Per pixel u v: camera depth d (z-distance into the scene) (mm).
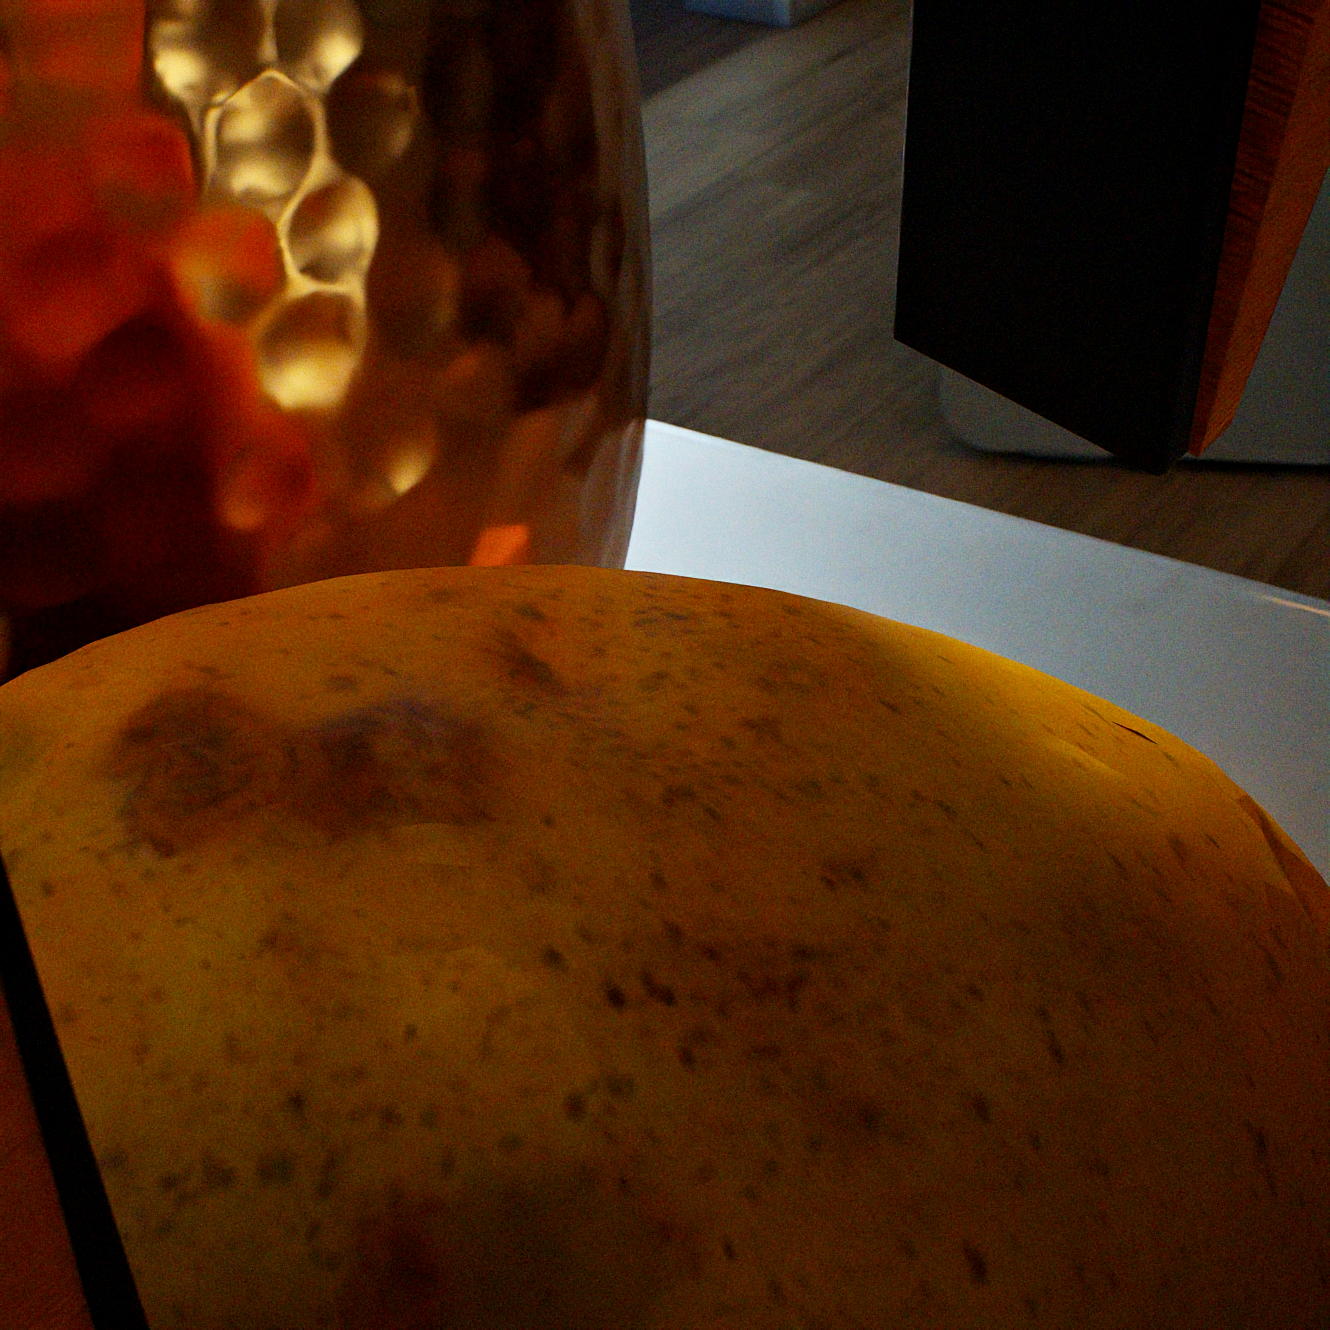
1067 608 236
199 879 85
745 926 84
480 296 160
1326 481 2083
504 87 158
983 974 85
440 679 94
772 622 101
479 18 155
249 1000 81
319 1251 75
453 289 158
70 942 85
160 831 87
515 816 86
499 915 83
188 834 87
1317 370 2037
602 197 170
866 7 3154
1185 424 90
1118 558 244
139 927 84
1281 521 2031
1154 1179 83
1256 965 94
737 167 2717
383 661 95
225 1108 79
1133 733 104
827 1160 78
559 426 170
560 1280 75
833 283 2454
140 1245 77
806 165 2714
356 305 153
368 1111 78
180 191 145
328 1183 77
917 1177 79
